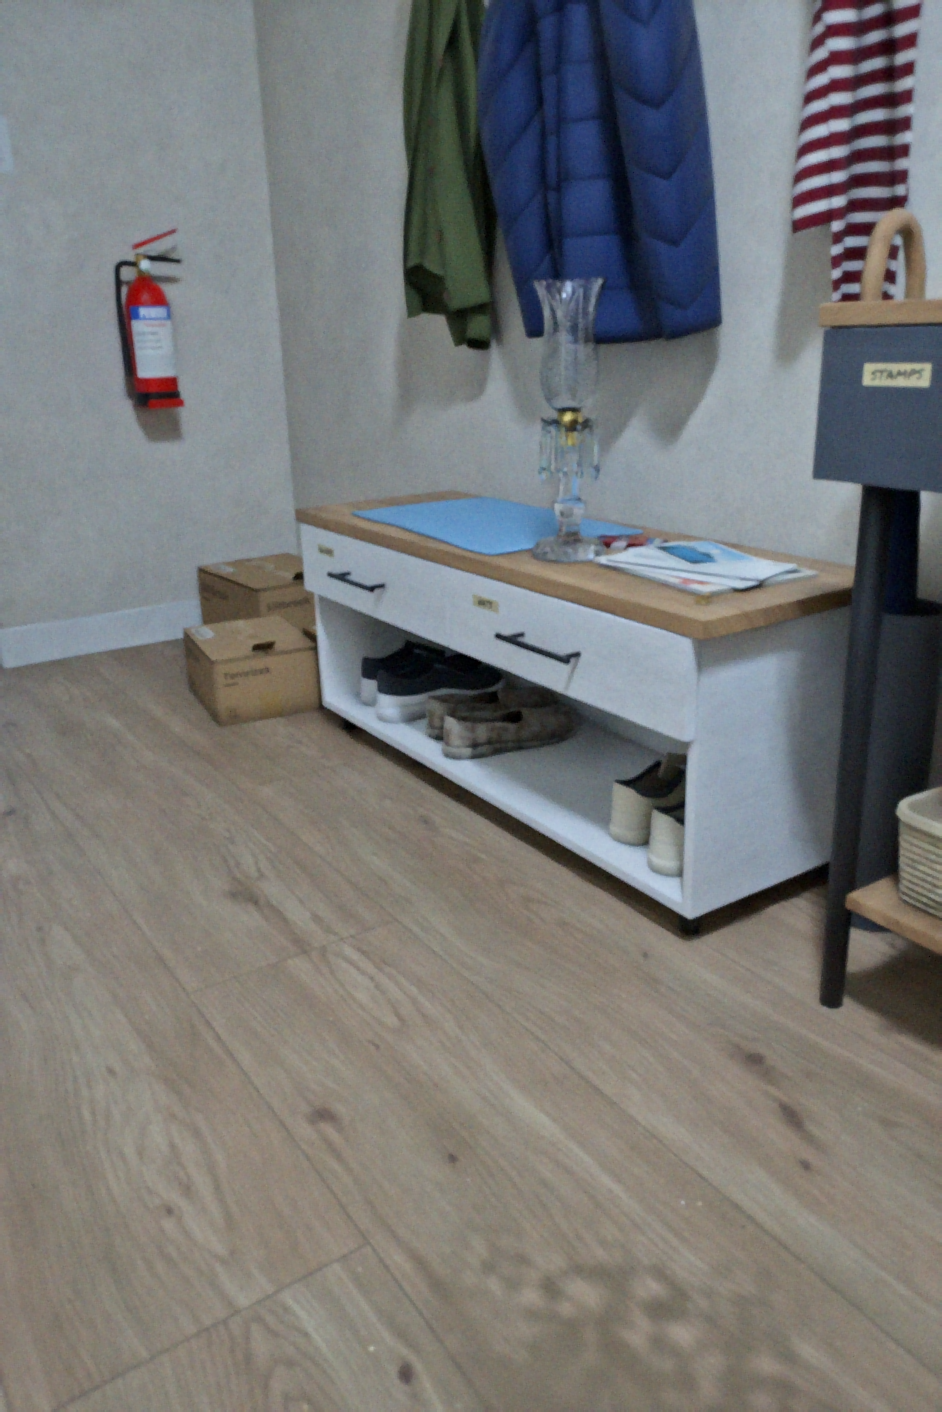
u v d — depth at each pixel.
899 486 1.036
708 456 1.735
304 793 1.967
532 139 1.740
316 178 2.611
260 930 1.520
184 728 2.311
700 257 1.553
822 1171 1.066
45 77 2.501
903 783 1.398
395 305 2.429
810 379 1.545
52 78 2.509
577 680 1.487
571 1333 0.902
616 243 1.665
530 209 1.784
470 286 2.019
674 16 1.434
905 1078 1.192
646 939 1.470
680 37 1.447
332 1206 1.040
